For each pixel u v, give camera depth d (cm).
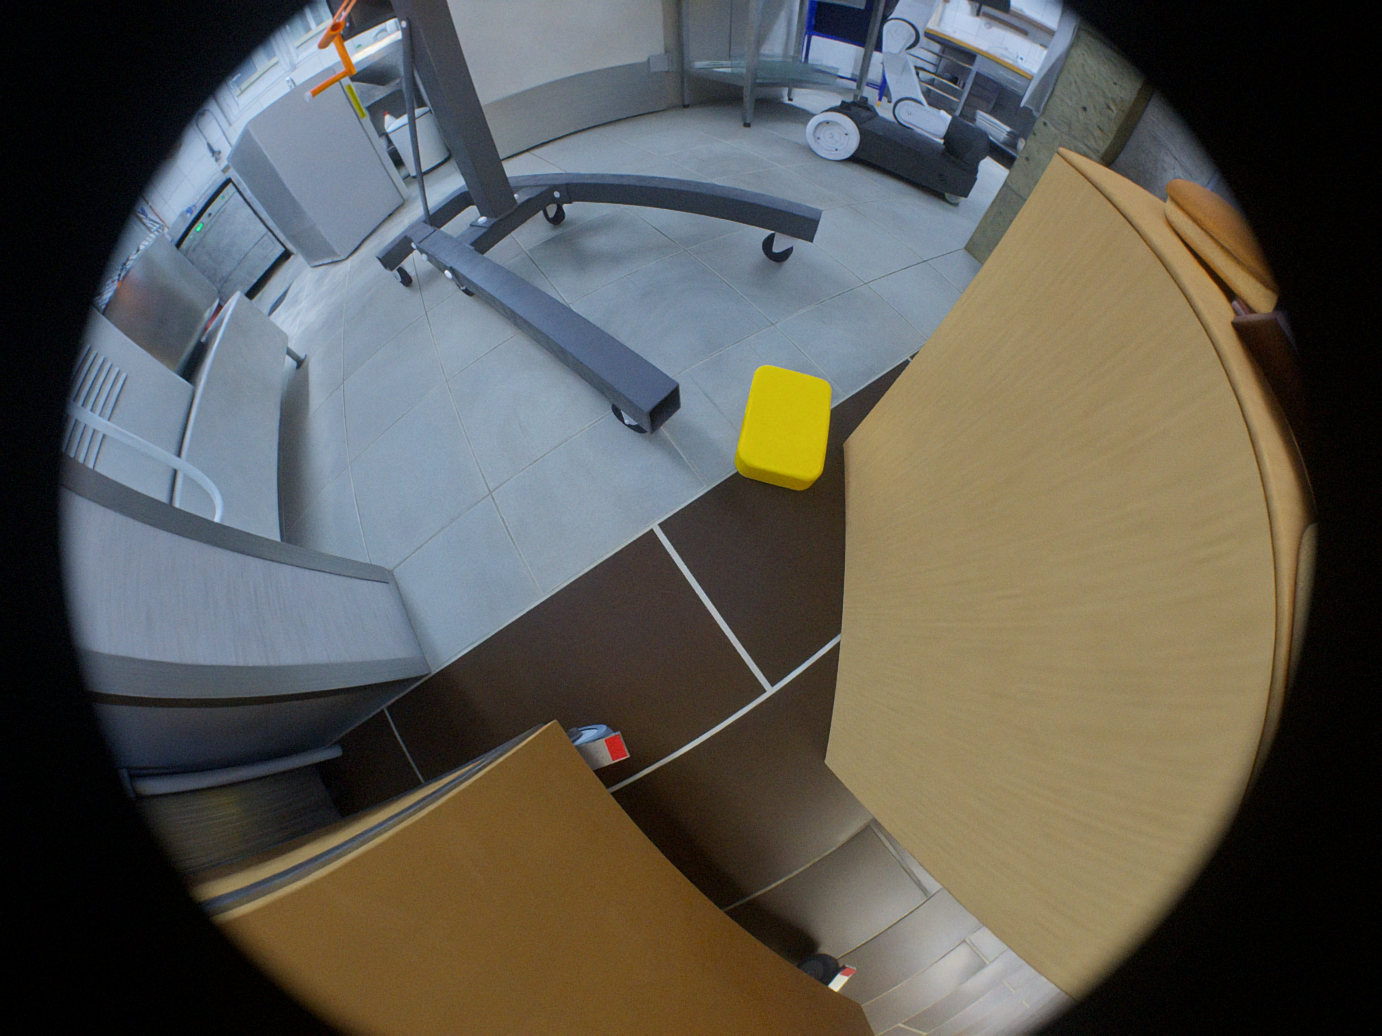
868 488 44.2
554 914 12.1
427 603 49.0
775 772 41.9
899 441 36.5
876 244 71.7
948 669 22.9
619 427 56.6
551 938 10.1
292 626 24.4
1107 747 7.0
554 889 14.1
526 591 49.6
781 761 42.4
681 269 67.2
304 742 31.9
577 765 29.1
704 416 56.8
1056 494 14.6
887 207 78.9
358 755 40.3
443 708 44.3
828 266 68.0
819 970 24.4
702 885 36.3
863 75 77.8
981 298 20.5
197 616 11.4
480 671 46.2
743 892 35.6
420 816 11.1
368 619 38.7
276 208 46.9
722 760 42.7
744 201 54.3
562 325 44.9
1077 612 11.9
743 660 46.7
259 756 22.2
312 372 66.3
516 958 7.3
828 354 60.4
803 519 51.9
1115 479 10.1
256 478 38.6
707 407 57.3
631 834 26.7
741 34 74.9
